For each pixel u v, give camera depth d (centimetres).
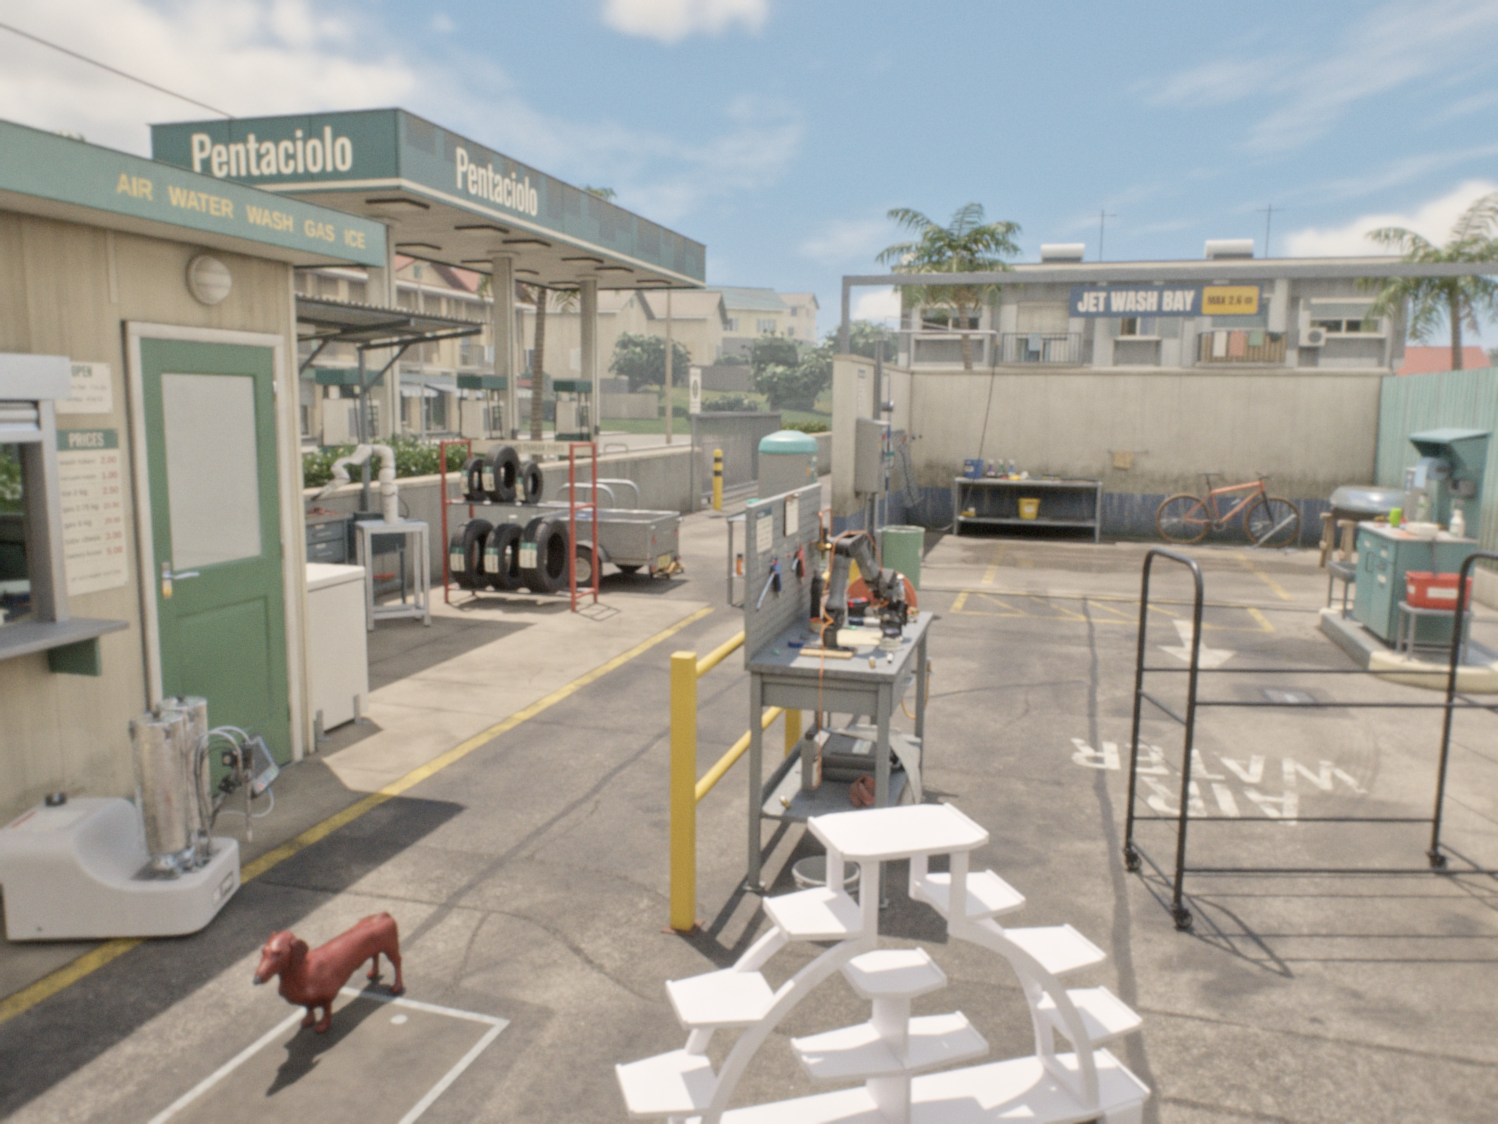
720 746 578.5
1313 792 519.8
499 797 500.4
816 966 236.6
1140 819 427.1
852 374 1130.9
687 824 369.2
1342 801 508.3
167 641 463.9
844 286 1118.7
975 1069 279.0
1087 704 668.1
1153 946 369.3
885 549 944.3
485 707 645.8
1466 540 736.5
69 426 414.5
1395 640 757.2
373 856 433.7
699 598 1014.3
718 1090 233.9
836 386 1128.5
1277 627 911.9
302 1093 285.2
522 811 483.7
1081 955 263.0
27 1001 327.0
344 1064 297.8
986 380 1534.7
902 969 255.5
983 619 930.9
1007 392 1529.2
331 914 385.1
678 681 363.2
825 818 255.4
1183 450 1478.1
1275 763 561.7
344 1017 320.4
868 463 1166.3
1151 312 1047.8
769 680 396.2
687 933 372.8
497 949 362.0
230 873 391.3
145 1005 326.2
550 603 979.3
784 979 344.9
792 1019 322.5
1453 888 417.0
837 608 405.4
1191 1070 300.0
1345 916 392.9
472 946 363.8
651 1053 305.3
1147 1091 269.9
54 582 401.7
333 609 586.7
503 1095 286.0
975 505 1561.5
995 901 253.0
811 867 388.4
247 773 387.9
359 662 611.1
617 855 438.1
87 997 330.2
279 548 528.0
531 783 519.2
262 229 443.8
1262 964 358.2
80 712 425.6
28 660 402.8
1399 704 372.3
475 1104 282.3
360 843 446.3
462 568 957.4
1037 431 1525.4
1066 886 414.7
